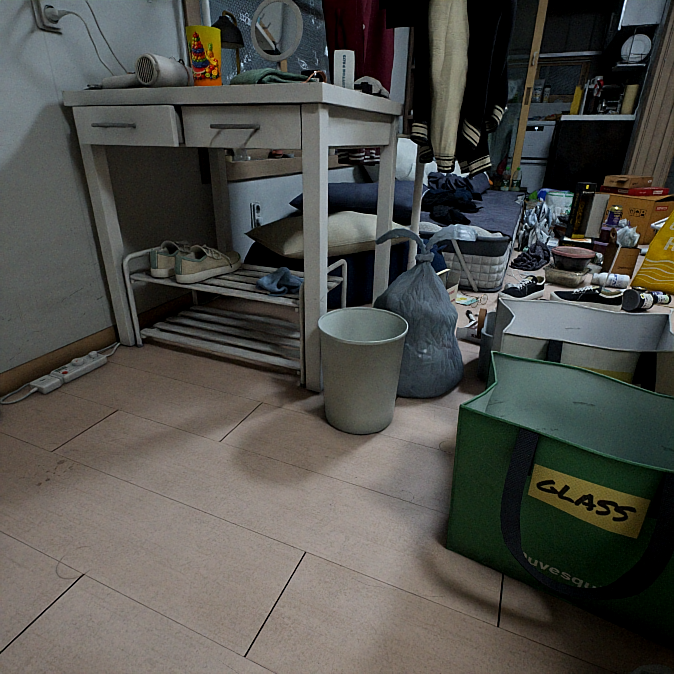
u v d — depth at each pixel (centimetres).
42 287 124.5
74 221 129.8
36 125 115.5
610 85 452.1
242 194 202.1
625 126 396.2
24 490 87.6
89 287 138.2
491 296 200.1
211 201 183.5
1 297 115.0
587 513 58.8
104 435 103.9
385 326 110.8
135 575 71.1
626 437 73.8
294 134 97.0
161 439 102.9
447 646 61.8
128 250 149.3
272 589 69.2
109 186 128.6
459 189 279.8
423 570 72.6
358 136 117.8
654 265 205.7
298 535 78.6
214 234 188.9
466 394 122.9
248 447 100.7
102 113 111.2
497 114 132.2
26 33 109.6
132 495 86.8
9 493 86.8
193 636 62.5
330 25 135.1
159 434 104.6
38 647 60.9
